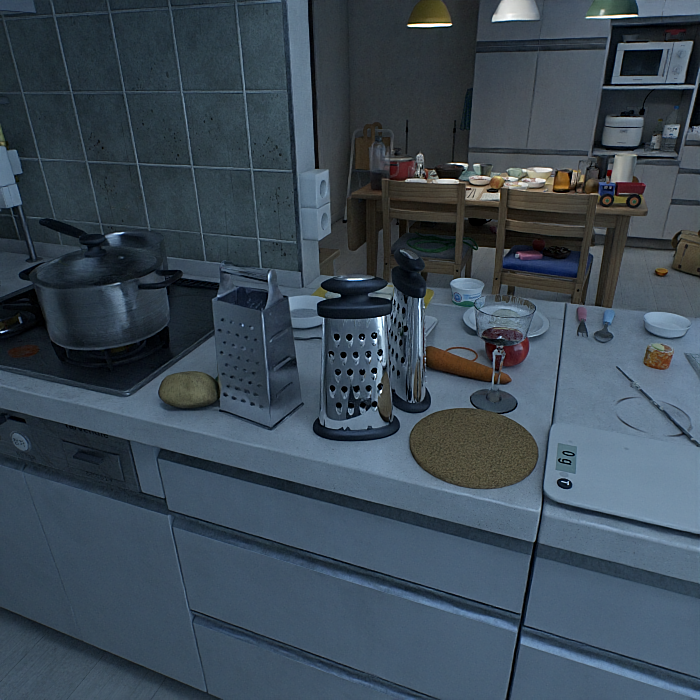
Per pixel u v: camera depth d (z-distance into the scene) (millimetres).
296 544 894
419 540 792
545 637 784
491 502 693
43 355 1052
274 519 888
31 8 1299
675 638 704
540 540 690
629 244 4454
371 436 804
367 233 3056
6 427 1050
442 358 962
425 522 781
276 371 817
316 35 4415
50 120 1430
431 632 867
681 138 4023
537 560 730
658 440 764
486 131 4407
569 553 720
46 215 1577
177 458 920
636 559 651
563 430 789
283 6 1102
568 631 764
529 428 826
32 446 1045
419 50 4859
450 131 5051
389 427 814
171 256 1476
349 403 845
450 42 4746
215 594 1042
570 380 946
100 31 1271
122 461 962
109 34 1266
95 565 1159
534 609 769
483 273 3970
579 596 731
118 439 940
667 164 4069
